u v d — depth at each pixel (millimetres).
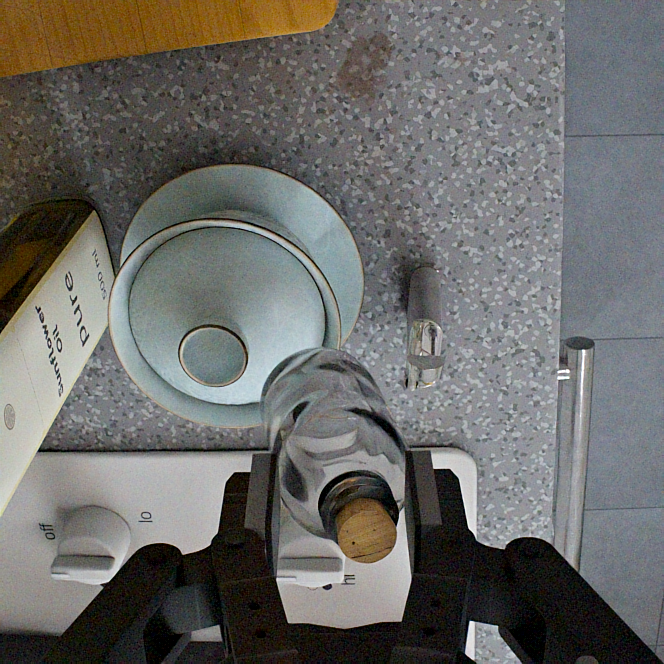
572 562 787
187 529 559
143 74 455
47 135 471
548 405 514
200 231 416
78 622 220
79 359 436
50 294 411
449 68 444
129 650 221
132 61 453
